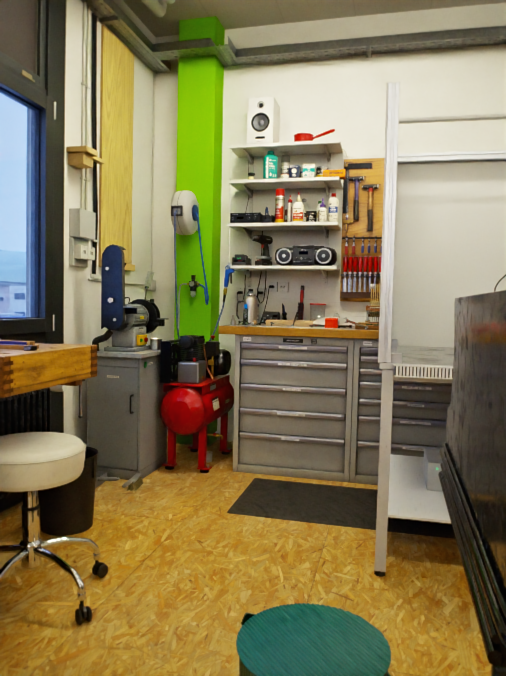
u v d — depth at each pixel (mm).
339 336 3231
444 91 3730
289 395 3370
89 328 3456
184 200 3693
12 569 2121
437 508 2227
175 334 4085
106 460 3271
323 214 3740
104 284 3193
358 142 3888
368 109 3859
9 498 2784
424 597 1981
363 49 3766
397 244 3031
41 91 2909
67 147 3131
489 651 517
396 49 3752
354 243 3883
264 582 2072
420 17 3742
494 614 502
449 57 3711
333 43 3768
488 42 3608
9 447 1817
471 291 2952
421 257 3005
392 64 3804
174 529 2546
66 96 3118
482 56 3660
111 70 3554
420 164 2981
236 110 4091
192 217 3782
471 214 2932
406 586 2059
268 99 3773
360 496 3031
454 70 3708
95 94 3386
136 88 3948
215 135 3966
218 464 3606
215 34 3897
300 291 4023
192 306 4042
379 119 3845
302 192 4002
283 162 3905
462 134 3717
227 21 3959
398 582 2089
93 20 3324
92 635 1711
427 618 1845
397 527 2608
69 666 1559
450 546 2416
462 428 850
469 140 3708
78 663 1573
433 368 2009
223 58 3972
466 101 3700
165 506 2835
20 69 2746
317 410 3332
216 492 3065
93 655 1612
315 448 3347
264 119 3804
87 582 2040
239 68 4069
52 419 3105
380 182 3846
